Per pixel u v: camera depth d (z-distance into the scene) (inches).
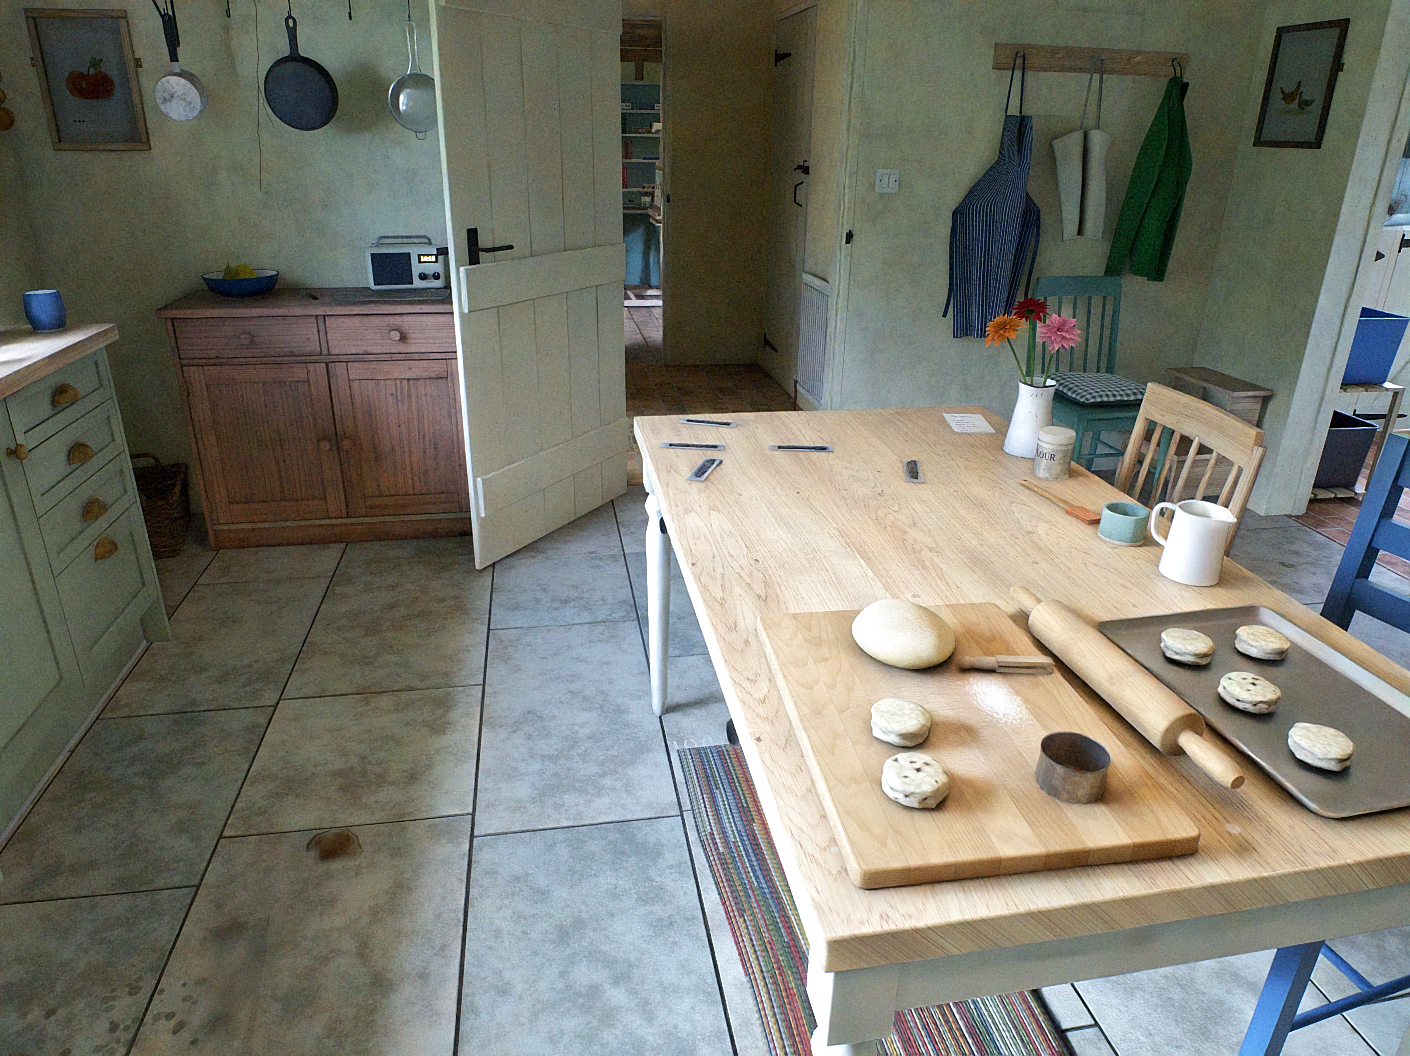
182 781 81.43
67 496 82.77
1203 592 52.43
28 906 67.71
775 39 202.01
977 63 133.79
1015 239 140.48
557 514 133.24
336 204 125.83
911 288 145.04
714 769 84.22
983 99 135.91
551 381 125.82
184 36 115.18
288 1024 59.39
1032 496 66.11
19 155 116.73
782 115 199.78
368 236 128.11
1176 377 151.85
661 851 74.91
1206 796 35.94
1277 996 49.19
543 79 112.28
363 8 117.60
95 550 87.26
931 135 136.58
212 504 123.33
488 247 110.19
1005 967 33.69
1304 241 134.02
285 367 118.37
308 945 65.31
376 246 124.13
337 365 119.45
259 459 122.47
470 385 112.40
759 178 218.04
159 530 121.27
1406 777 37.03
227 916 67.51
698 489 66.14
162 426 132.72
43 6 111.21
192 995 61.15
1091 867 32.33
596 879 71.93
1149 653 45.93
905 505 64.03
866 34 129.67
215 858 72.90
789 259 200.47
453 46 99.20
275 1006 60.60
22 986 61.28
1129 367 157.25
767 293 221.46
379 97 121.83
